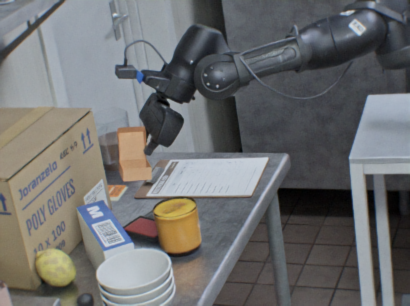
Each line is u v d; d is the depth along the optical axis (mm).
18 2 2139
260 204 2322
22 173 2022
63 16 3195
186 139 3782
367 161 2408
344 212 4032
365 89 3645
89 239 2084
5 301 1758
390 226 3867
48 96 2789
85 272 2126
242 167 2507
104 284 1828
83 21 3329
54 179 2142
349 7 2092
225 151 4263
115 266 1923
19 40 2512
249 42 3721
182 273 2062
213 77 2028
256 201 2325
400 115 2622
